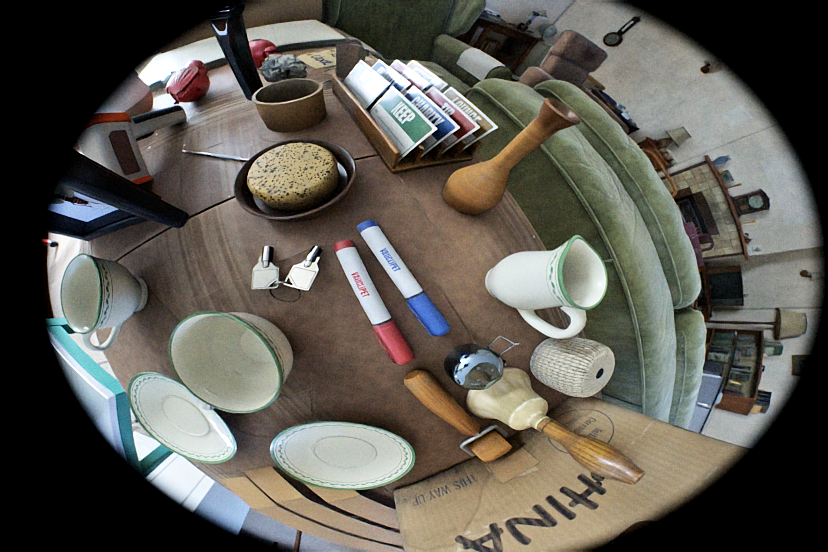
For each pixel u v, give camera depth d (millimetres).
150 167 105
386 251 161
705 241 1263
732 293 1088
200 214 130
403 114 152
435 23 445
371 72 143
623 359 262
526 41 1109
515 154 119
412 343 171
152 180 108
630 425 116
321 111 162
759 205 601
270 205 137
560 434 96
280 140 161
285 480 95
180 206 122
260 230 148
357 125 187
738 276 1000
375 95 157
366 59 214
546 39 1194
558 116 74
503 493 95
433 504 97
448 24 463
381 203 183
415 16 379
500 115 234
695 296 208
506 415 137
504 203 223
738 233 893
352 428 129
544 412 132
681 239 204
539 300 134
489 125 169
